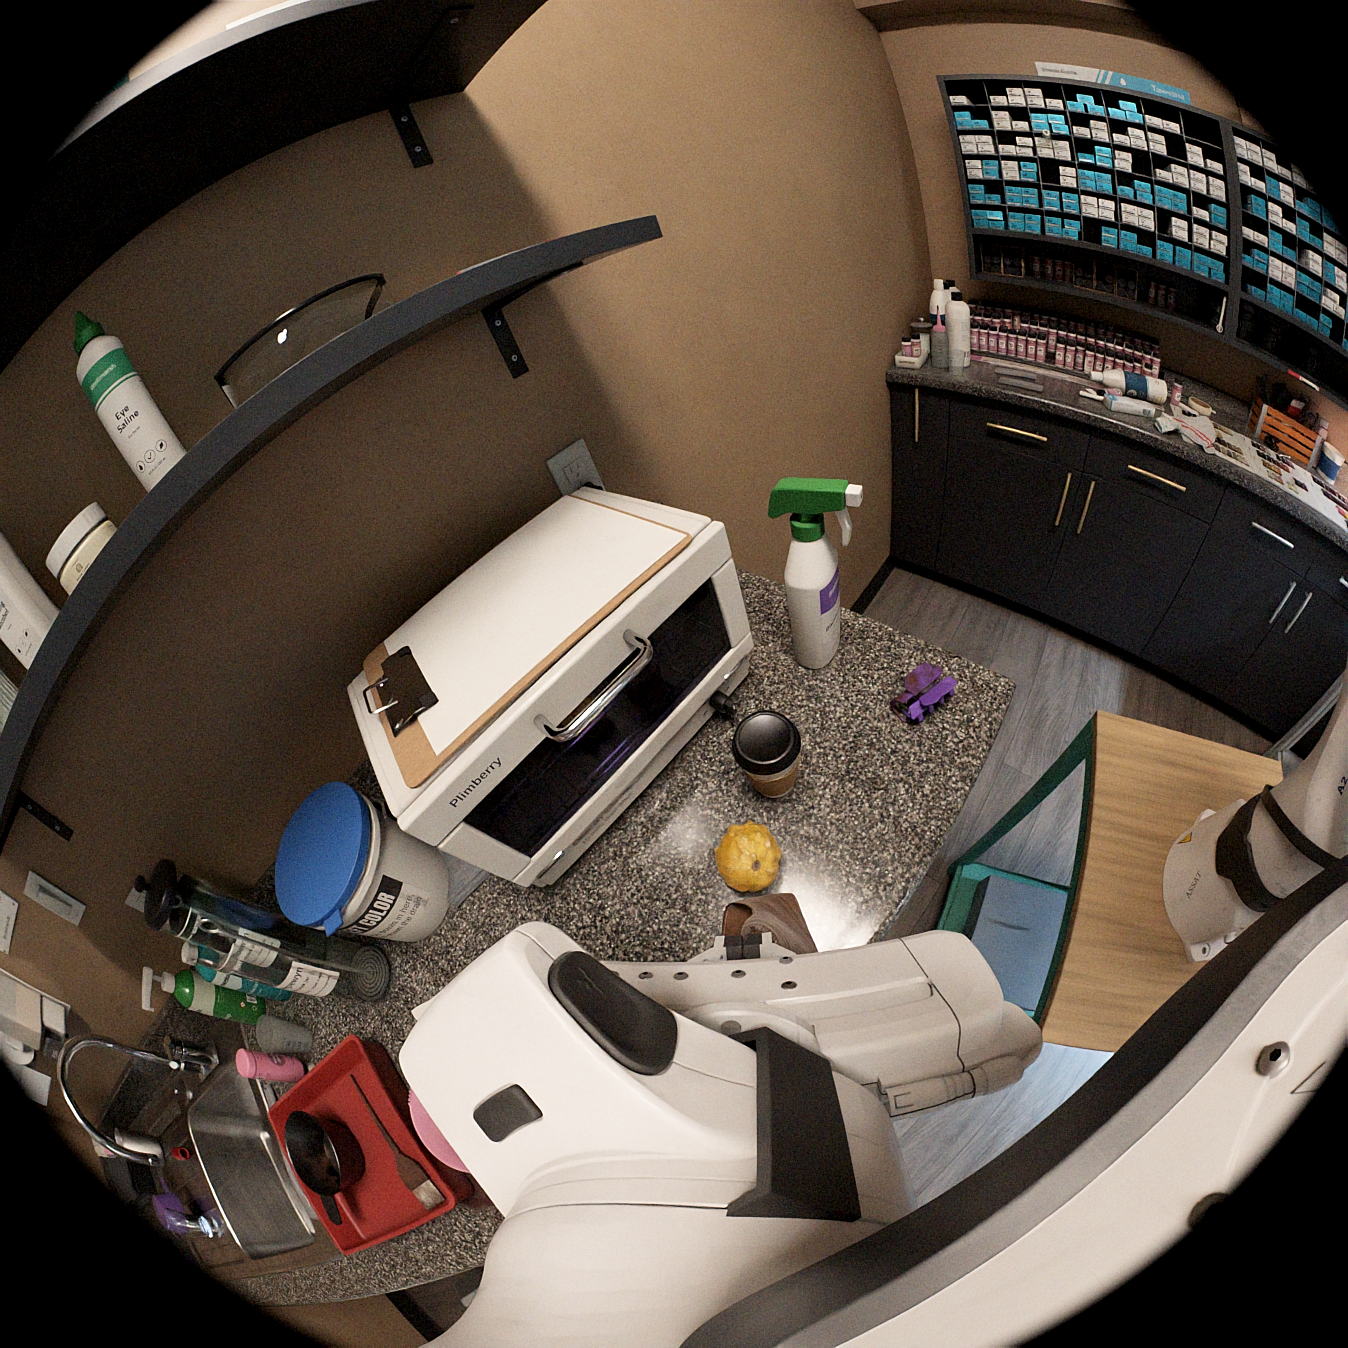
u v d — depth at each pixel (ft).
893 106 2.189
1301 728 1.494
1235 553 1.969
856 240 2.744
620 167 1.390
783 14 1.042
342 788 1.389
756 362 2.589
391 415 1.370
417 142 0.821
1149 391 2.331
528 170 1.169
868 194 2.583
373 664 1.380
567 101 1.030
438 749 1.016
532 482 1.928
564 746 1.649
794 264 2.420
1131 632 3.478
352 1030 1.196
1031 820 3.355
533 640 1.178
